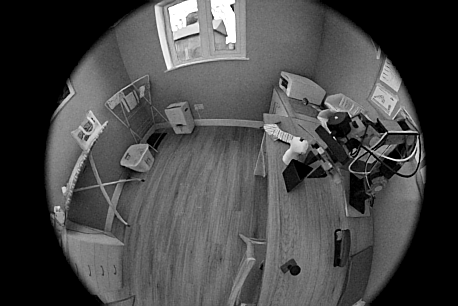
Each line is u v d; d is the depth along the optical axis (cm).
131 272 53.8
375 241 15.4
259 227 92.4
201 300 52.0
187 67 86.6
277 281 19.7
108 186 86.5
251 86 107.8
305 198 32.6
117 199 100.8
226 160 131.7
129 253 67.5
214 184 116.0
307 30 29.3
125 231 81.4
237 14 33.6
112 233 75.0
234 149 140.3
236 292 15.0
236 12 30.9
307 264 21.1
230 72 94.3
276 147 44.3
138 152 131.7
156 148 142.7
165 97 122.2
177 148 145.5
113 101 65.8
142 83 93.0
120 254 58.4
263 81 99.6
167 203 104.7
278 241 26.4
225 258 78.2
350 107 29.8
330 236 24.5
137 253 70.3
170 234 87.7
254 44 61.5
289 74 72.2
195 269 71.1
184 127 146.0
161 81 98.1
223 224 94.8
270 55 69.8
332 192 32.7
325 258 20.8
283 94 78.1
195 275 67.7
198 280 65.0
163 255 75.1
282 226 28.6
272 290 18.1
